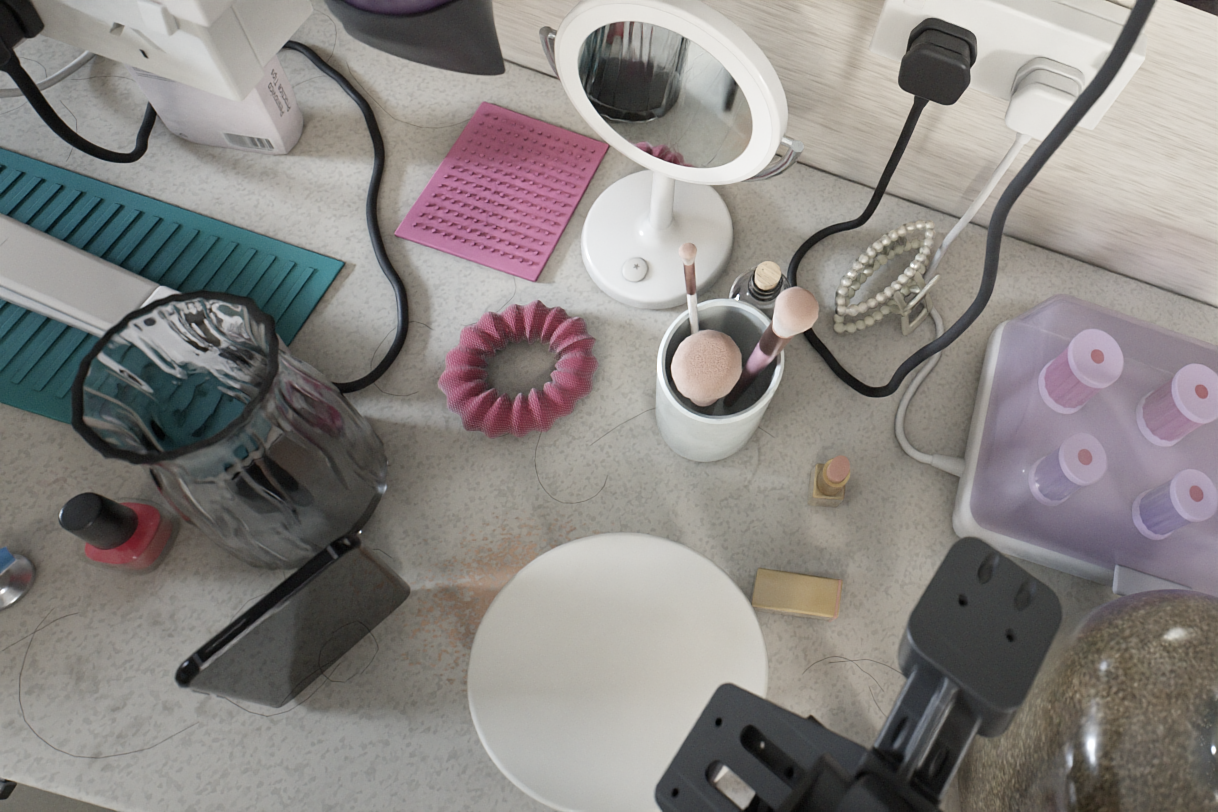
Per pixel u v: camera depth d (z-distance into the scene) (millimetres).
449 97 694
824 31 619
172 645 482
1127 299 746
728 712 358
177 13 369
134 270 572
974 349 688
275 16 463
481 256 631
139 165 611
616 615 473
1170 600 462
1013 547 588
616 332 629
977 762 503
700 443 558
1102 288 745
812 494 583
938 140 682
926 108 657
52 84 614
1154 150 636
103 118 621
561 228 656
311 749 474
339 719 483
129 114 627
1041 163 385
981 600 349
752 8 618
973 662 332
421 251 626
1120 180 669
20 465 508
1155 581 576
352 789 469
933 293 705
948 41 523
